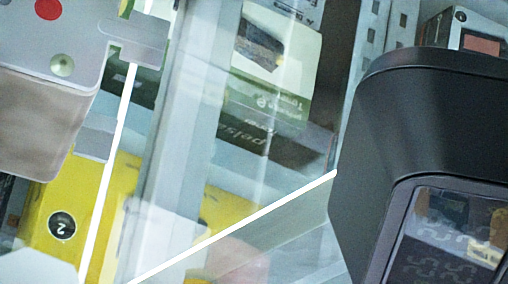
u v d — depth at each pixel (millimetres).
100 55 290
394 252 334
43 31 288
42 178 326
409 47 305
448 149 295
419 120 297
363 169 322
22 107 297
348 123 325
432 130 296
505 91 298
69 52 288
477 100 297
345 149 333
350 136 326
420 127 297
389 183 304
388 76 303
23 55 285
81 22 291
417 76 299
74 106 293
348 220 347
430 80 299
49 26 289
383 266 342
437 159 294
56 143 309
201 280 442
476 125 296
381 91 304
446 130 296
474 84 298
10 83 289
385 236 325
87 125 337
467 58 302
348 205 344
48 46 287
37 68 285
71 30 290
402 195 306
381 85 304
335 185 351
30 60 285
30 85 288
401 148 299
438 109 297
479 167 294
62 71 285
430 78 299
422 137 296
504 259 331
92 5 294
